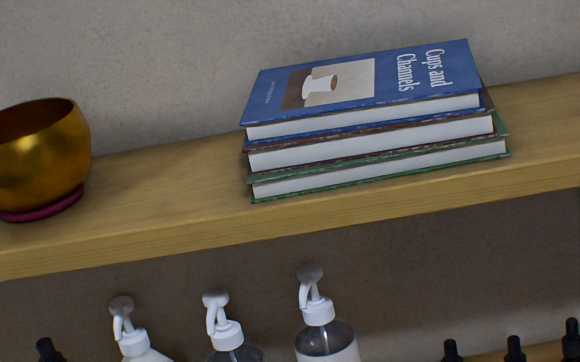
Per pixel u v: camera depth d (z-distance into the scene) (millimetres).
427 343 996
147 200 776
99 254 738
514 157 707
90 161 809
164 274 966
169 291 975
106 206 783
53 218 782
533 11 831
